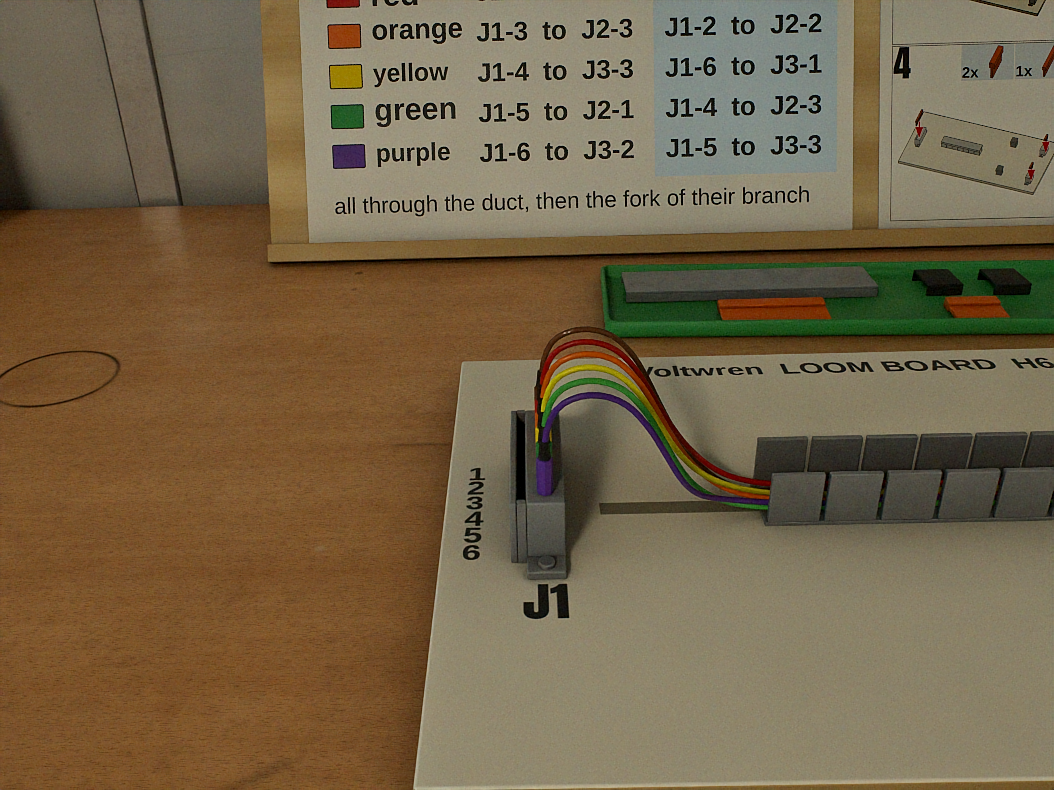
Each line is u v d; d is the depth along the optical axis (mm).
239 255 780
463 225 760
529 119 752
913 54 744
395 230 761
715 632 368
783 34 744
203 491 489
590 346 620
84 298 711
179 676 378
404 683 372
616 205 757
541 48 747
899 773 310
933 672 348
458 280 722
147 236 825
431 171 756
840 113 749
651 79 748
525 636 369
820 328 619
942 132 749
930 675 346
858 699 338
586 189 756
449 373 593
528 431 441
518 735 328
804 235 746
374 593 417
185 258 777
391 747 345
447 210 759
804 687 343
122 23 831
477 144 754
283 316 673
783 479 413
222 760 342
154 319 675
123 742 350
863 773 311
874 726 327
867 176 753
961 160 751
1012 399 515
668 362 563
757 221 757
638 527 427
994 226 744
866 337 621
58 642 396
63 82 858
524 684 348
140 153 885
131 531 461
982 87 746
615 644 364
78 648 393
